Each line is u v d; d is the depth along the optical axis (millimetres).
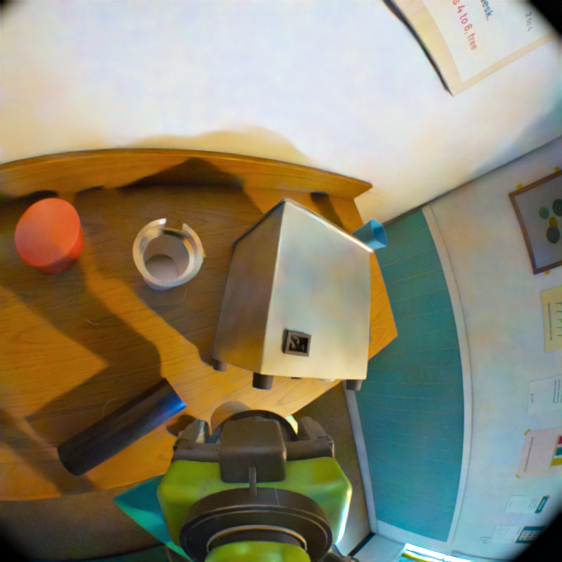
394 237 1153
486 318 767
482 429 716
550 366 448
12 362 162
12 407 141
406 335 1158
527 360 564
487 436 679
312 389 398
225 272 372
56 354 205
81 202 268
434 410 991
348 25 142
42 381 182
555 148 335
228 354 270
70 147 198
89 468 152
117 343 256
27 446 133
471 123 326
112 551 432
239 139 318
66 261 220
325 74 217
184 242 275
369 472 1404
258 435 97
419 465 1026
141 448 225
